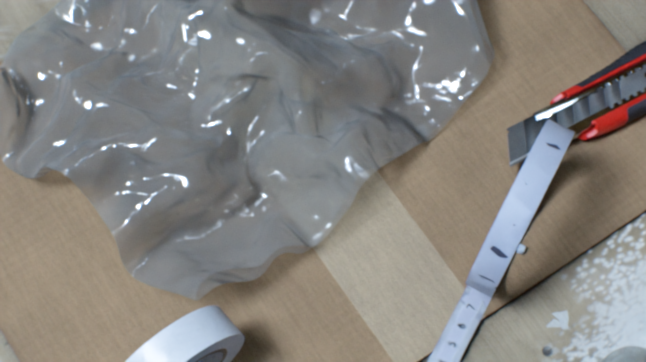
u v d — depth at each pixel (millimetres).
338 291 546
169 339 469
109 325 533
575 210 568
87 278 541
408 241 557
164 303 538
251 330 536
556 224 565
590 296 557
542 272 555
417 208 564
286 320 539
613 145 583
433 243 557
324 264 550
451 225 561
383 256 553
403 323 541
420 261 553
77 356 527
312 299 543
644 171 578
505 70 595
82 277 541
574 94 578
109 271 543
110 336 531
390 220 560
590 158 579
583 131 573
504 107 587
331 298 544
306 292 544
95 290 539
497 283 497
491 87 591
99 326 533
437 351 537
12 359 529
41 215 551
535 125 571
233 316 538
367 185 567
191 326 474
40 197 555
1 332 533
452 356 536
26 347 527
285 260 550
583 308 554
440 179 570
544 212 567
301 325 538
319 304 543
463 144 578
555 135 497
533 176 482
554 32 606
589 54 602
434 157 574
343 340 537
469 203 566
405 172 570
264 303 541
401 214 562
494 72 594
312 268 549
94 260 544
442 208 564
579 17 610
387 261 553
